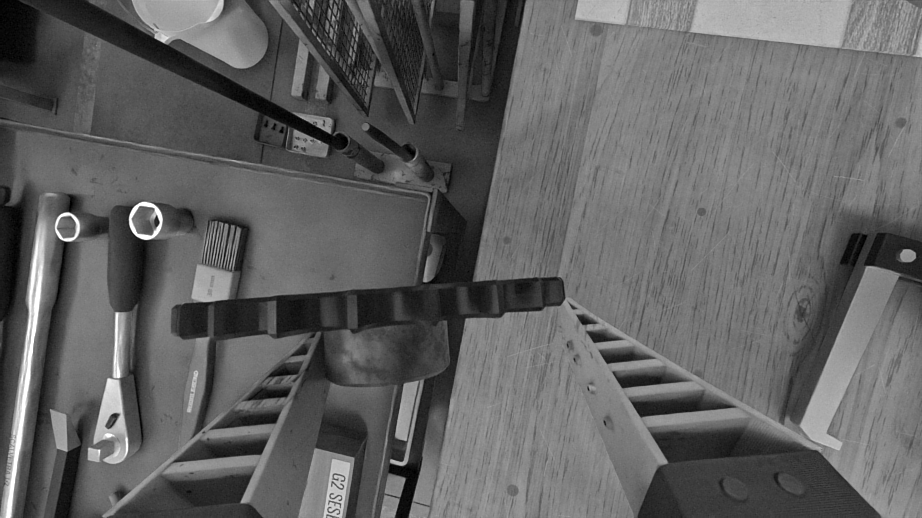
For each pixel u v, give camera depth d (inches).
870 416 8.96
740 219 9.17
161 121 48.36
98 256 13.57
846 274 8.92
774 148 9.02
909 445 8.88
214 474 3.46
